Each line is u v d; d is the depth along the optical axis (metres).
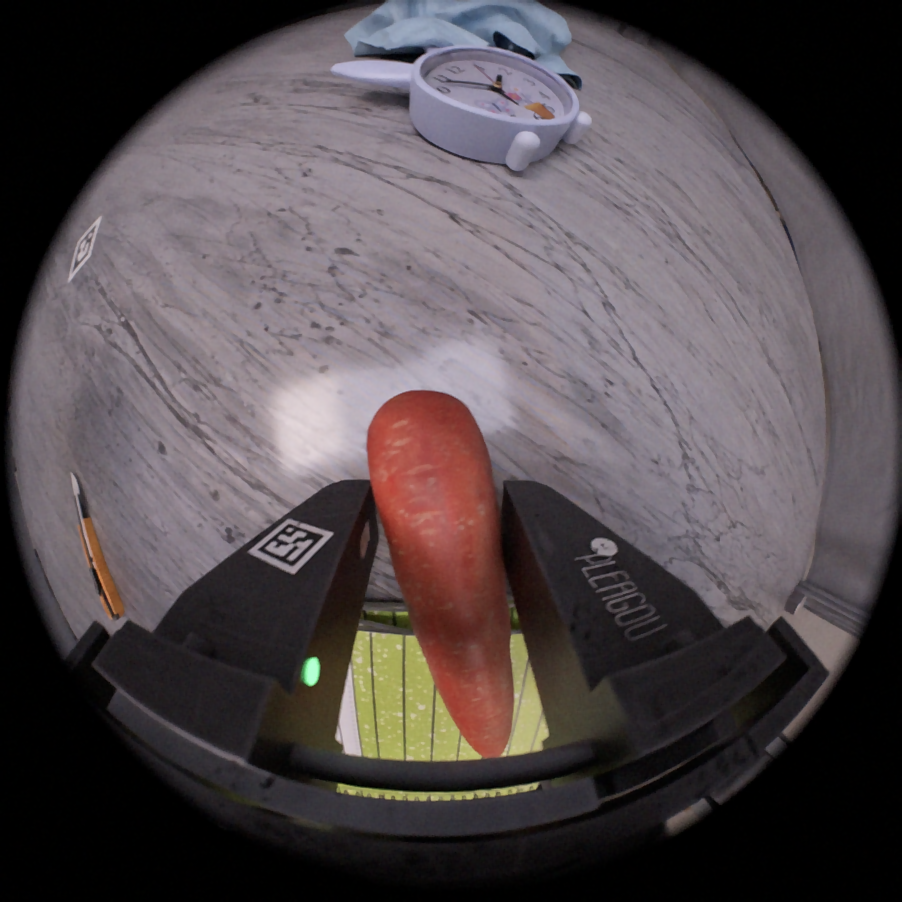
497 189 0.133
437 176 0.129
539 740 0.115
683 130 0.132
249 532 0.140
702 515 0.165
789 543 0.192
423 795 0.100
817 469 0.189
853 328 0.108
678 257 0.145
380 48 0.092
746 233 0.149
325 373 0.137
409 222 0.132
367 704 0.110
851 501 0.141
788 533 0.189
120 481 0.127
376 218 0.130
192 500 0.135
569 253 0.140
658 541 0.163
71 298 0.097
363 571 0.076
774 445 0.170
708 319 0.152
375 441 0.081
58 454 0.112
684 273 0.147
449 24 0.063
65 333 0.101
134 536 0.131
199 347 0.127
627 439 0.153
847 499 0.149
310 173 0.121
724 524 0.170
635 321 0.147
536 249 0.139
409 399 0.082
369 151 0.123
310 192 0.123
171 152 0.095
